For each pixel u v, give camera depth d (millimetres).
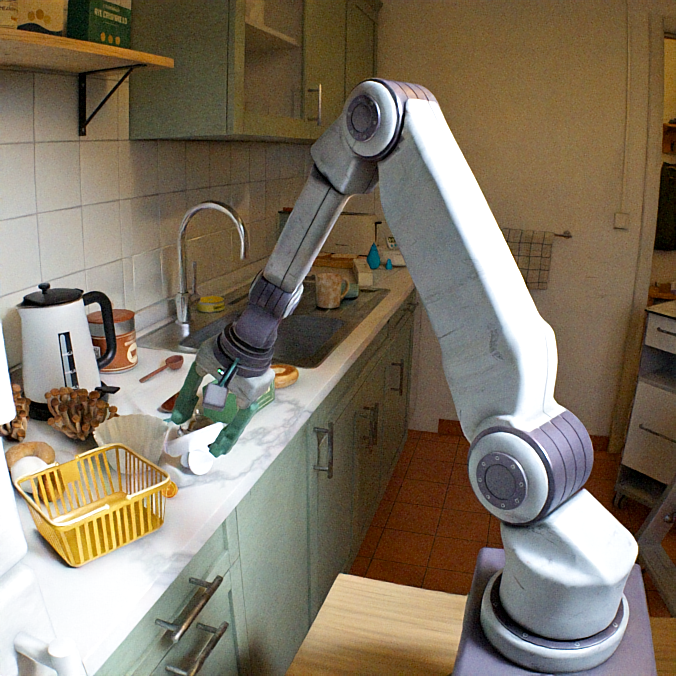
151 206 1588
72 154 1243
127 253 1507
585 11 2297
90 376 1066
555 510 420
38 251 1182
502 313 412
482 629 439
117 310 1304
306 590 1390
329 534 1553
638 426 2177
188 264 1823
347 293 1962
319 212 543
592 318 2678
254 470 907
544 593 387
